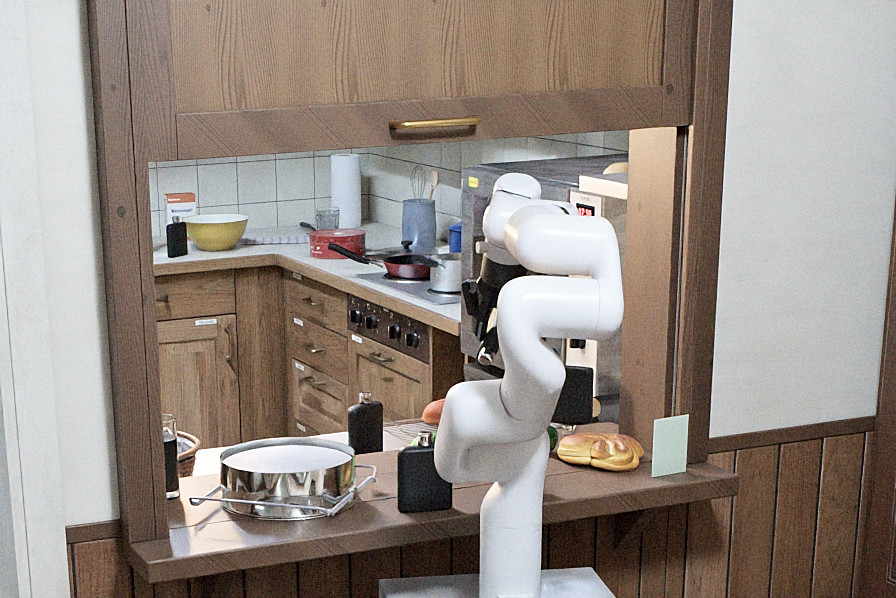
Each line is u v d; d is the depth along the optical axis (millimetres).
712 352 3117
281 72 2701
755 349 3208
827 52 3066
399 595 2845
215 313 5938
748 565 3352
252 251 5978
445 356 4961
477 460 2620
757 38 3008
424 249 5751
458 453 2572
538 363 2417
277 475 2894
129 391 2747
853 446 3353
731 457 3258
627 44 2897
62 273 2701
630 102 2923
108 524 2851
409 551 3072
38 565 2820
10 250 2645
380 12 2728
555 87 2874
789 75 3053
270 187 6479
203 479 3174
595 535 3205
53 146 2635
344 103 2752
